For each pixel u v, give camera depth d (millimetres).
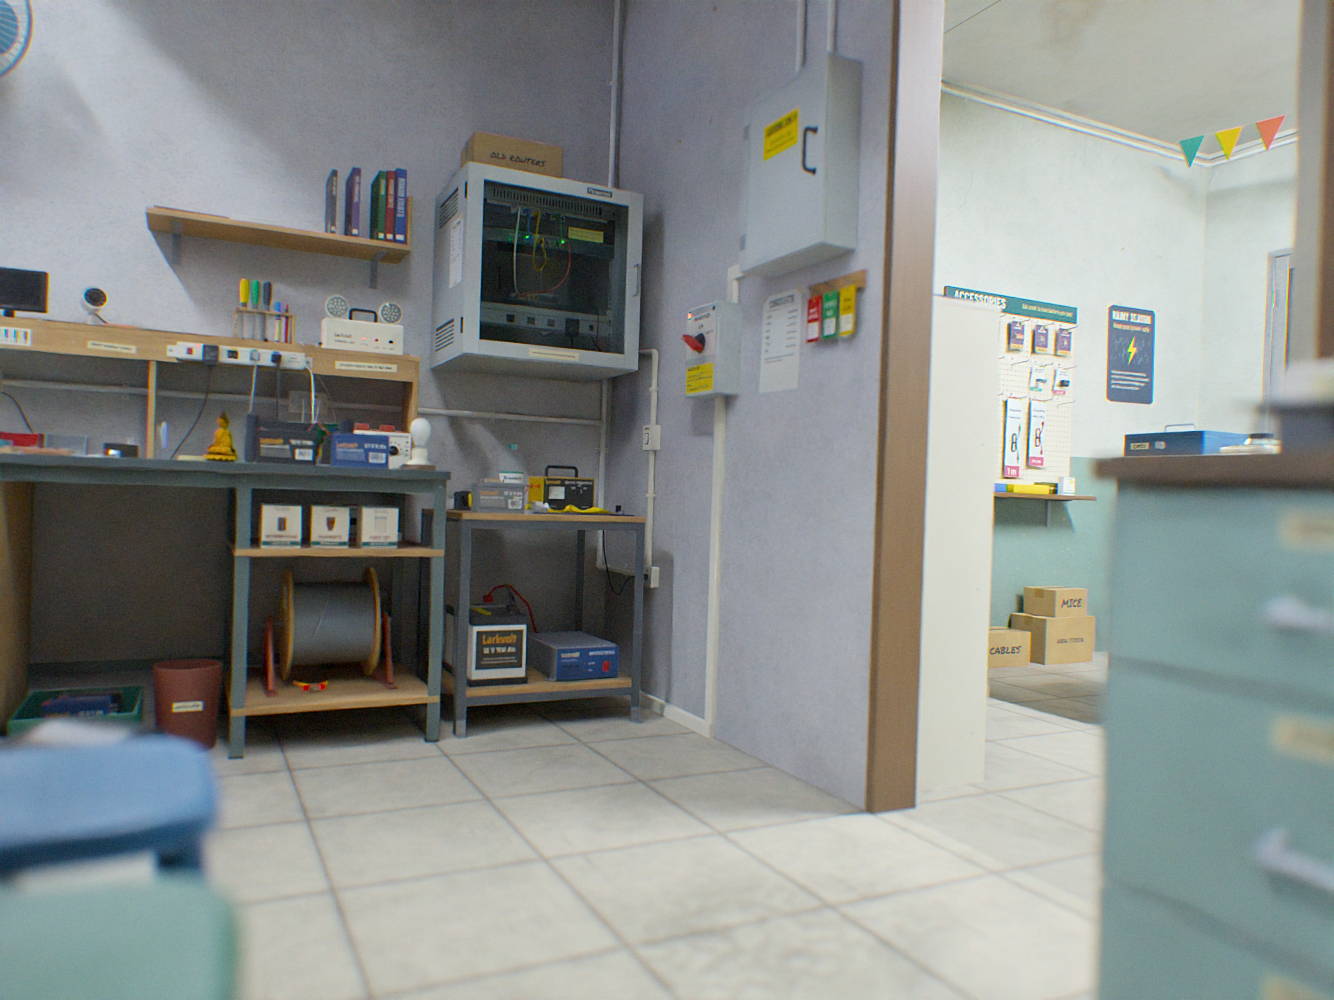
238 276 3069
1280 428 974
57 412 2855
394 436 3028
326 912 1620
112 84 2901
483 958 1478
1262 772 780
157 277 2966
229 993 524
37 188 2820
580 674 3036
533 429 3528
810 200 2328
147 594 2972
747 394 2775
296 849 1895
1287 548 767
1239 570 802
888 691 2232
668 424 3227
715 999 1380
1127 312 4974
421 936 1544
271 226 2912
